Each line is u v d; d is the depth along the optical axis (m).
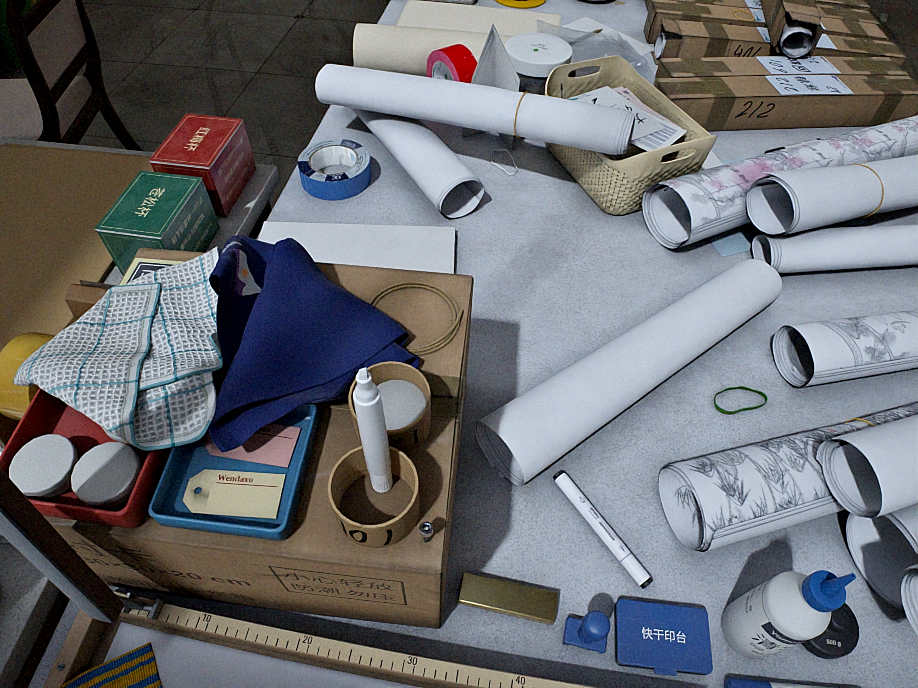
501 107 0.888
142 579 0.544
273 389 0.473
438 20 1.374
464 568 0.618
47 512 0.424
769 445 0.638
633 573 0.607
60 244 0.854
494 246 0.915
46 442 0.445
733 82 1.108
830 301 0.867
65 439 0.447
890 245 0.868
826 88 1.111
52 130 1.553
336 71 0.981
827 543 0.642
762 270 0.813
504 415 0.656
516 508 0.660
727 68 1.141
